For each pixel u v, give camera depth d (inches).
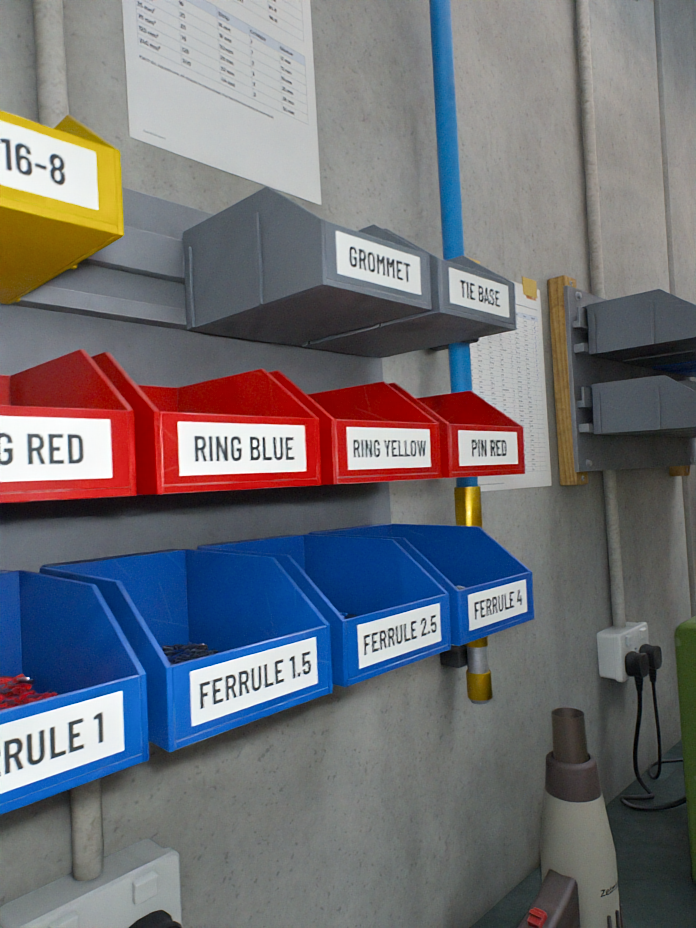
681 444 50.86
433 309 18.85
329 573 21.45
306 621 15.42
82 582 13.54
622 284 48.27
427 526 24.28
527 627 36.46
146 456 12.44
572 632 40.06
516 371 37.05
